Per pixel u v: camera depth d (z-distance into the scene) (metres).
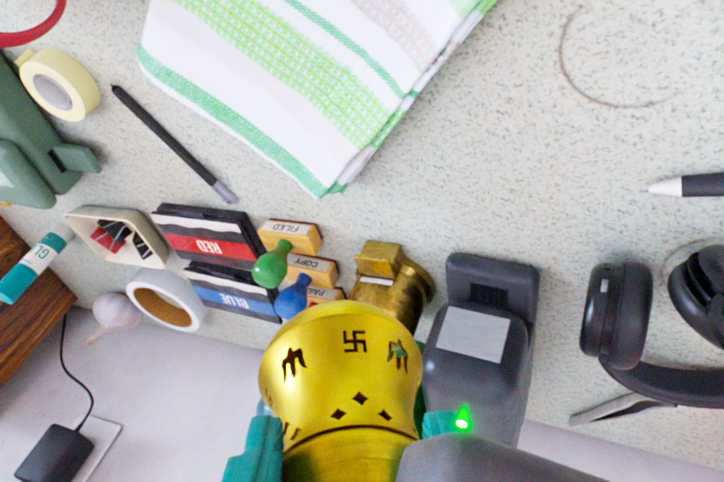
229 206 0.522
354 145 0.371
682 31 0.273
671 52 0.282
